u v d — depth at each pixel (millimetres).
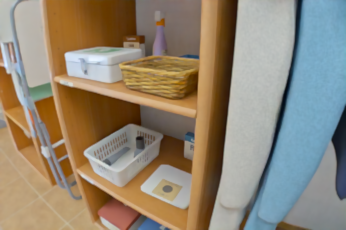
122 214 947
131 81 503
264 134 306
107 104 941
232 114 328
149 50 1018
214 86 381
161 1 886
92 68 595
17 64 832
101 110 915
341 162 284
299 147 278
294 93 263
